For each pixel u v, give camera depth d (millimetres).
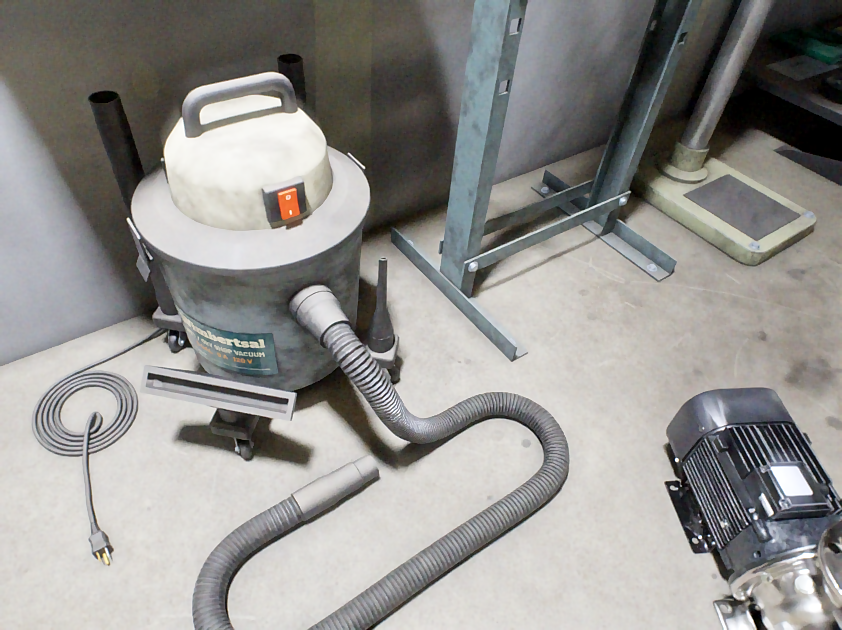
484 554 980
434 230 1570
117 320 1269
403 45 1244
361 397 1182
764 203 1665
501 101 1024
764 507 870
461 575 954
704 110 1602
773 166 1917
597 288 1453
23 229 1031
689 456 1022
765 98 2268
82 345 1227
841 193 1830
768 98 2270
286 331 947
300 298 879
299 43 1107
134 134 1038
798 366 1317
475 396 1150
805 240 1648
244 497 1021
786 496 839
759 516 869
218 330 938
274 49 1087
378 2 1148
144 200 888
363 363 837
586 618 921
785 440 944
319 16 1096
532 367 1265
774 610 835
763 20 1425
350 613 860
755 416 969
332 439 1111
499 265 1489
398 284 1416
